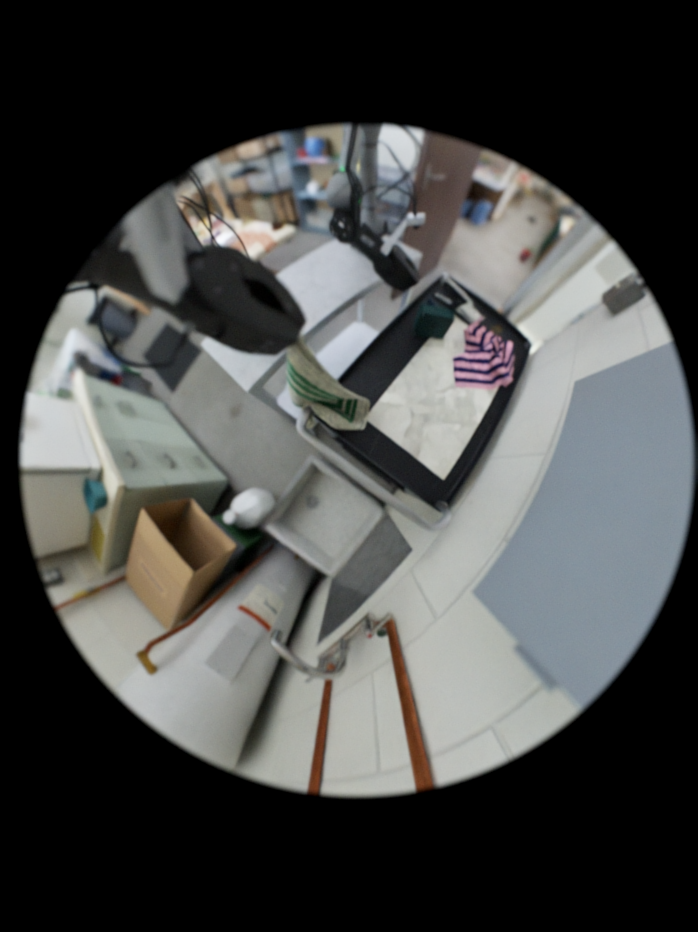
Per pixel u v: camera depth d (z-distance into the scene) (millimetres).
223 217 1285
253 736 222
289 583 884
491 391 478
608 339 184
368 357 480
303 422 386
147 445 721
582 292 454
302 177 741
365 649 346
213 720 157
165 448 847
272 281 124
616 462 89
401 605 386
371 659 303
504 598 130
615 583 50
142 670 164
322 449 382
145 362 1340
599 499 95
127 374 1010
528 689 77
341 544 1229
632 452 75
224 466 1298
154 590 455
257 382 458
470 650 174
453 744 70
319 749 128
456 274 1374
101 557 382
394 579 503
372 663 291
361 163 151
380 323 1341
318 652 480
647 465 57
